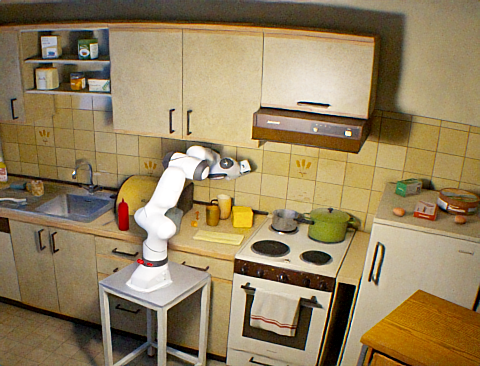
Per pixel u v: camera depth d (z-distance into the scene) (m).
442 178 2.669
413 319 2.034
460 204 2.371
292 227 3.017
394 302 2.520
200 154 2.585
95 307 3.459
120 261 3.178
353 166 2.869
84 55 2.963
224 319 3.058
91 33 3.130
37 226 3.329
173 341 3.312
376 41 2.312
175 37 2.621
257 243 2.895
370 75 2.303
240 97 2.644
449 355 1.817
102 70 3.232
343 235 2.897
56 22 3.026
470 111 2.426
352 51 2.282
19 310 3.859
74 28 2.850
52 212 3.571
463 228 2.269
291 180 3.076
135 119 2.965
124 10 2.976
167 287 2.685
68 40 3.219
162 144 3.326
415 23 2.329
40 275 3.535
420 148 2.647
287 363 3.002
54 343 3.506
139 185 3.276
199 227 3.109
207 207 3.113
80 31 3.153
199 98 2.742
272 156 3.054
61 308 3.605
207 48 2.582
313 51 2.364
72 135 3.578
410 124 2.610
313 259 2.724
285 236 2.994
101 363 3.318
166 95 2.812
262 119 2.511
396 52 2.456
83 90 3.112
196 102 2.760
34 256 3.471
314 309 2.742
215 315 3.072
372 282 2.524
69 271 3.400
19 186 3.734
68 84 3.331
